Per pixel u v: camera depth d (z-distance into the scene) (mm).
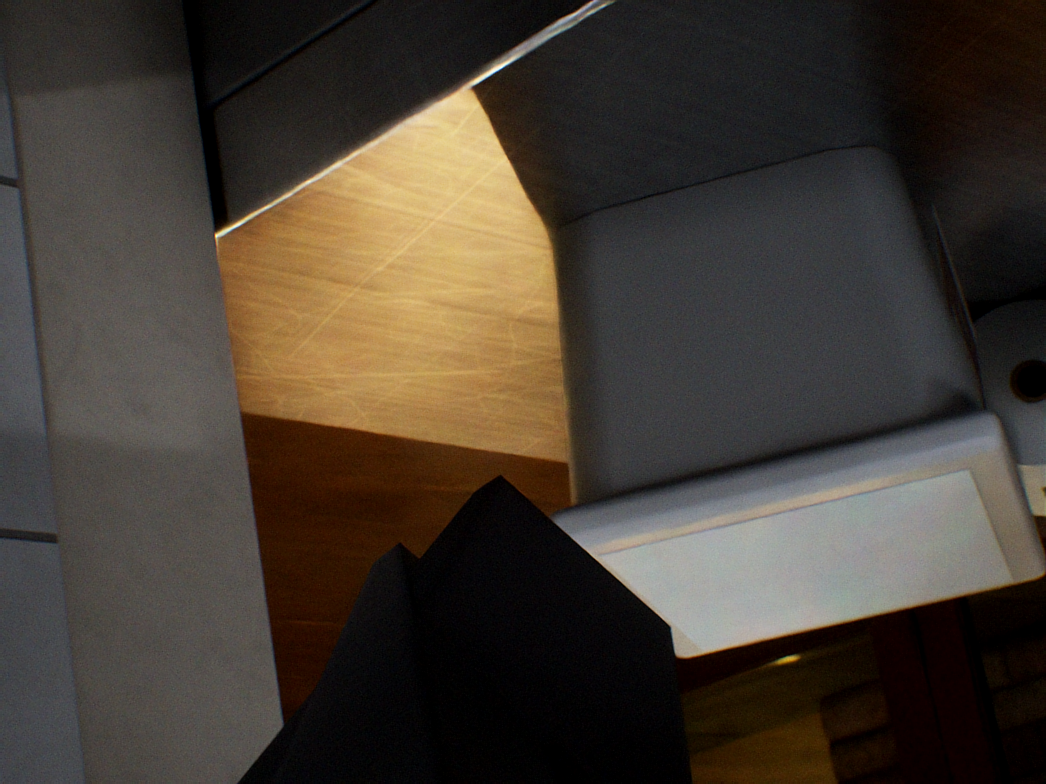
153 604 657
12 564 625
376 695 85
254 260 750
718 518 712
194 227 718
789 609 830
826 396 715
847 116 724
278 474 3844
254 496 3927
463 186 725
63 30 708
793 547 755
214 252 720
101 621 643
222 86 734
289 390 861
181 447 684
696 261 742
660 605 795
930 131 744
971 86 719
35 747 610
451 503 4140
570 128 700
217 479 689
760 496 707
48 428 653
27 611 623
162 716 646
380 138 686
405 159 701
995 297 893
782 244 737
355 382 864
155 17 737
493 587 95
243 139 724
